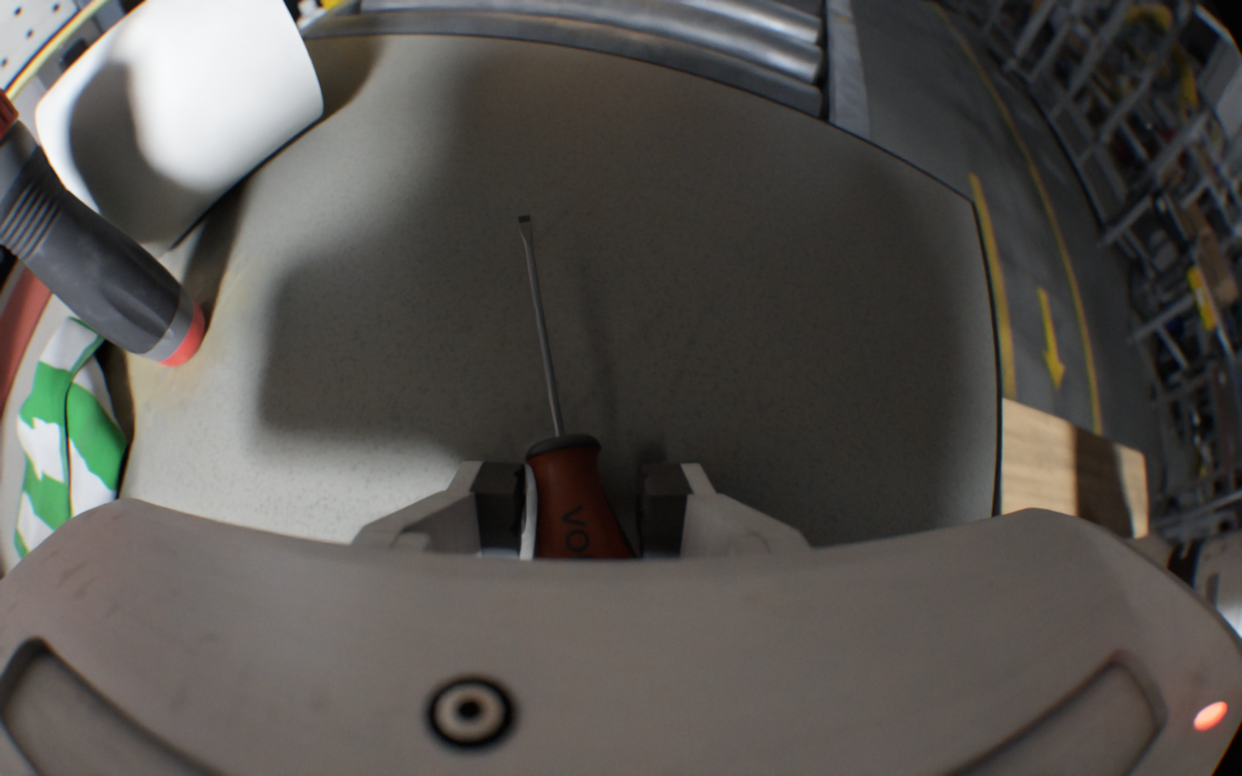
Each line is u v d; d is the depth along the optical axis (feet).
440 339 0.417
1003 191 4.870
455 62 0.612
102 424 0.327
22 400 0.378
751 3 0.825
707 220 0.476
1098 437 0.815
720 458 0.378
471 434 0.384
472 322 0.424
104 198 0.268
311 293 0.438
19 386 0.388
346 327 0.422
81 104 0.189
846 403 0.398
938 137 5.195
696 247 0.461
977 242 0.496
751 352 0.416
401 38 0.667
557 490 0.302
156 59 0.236
